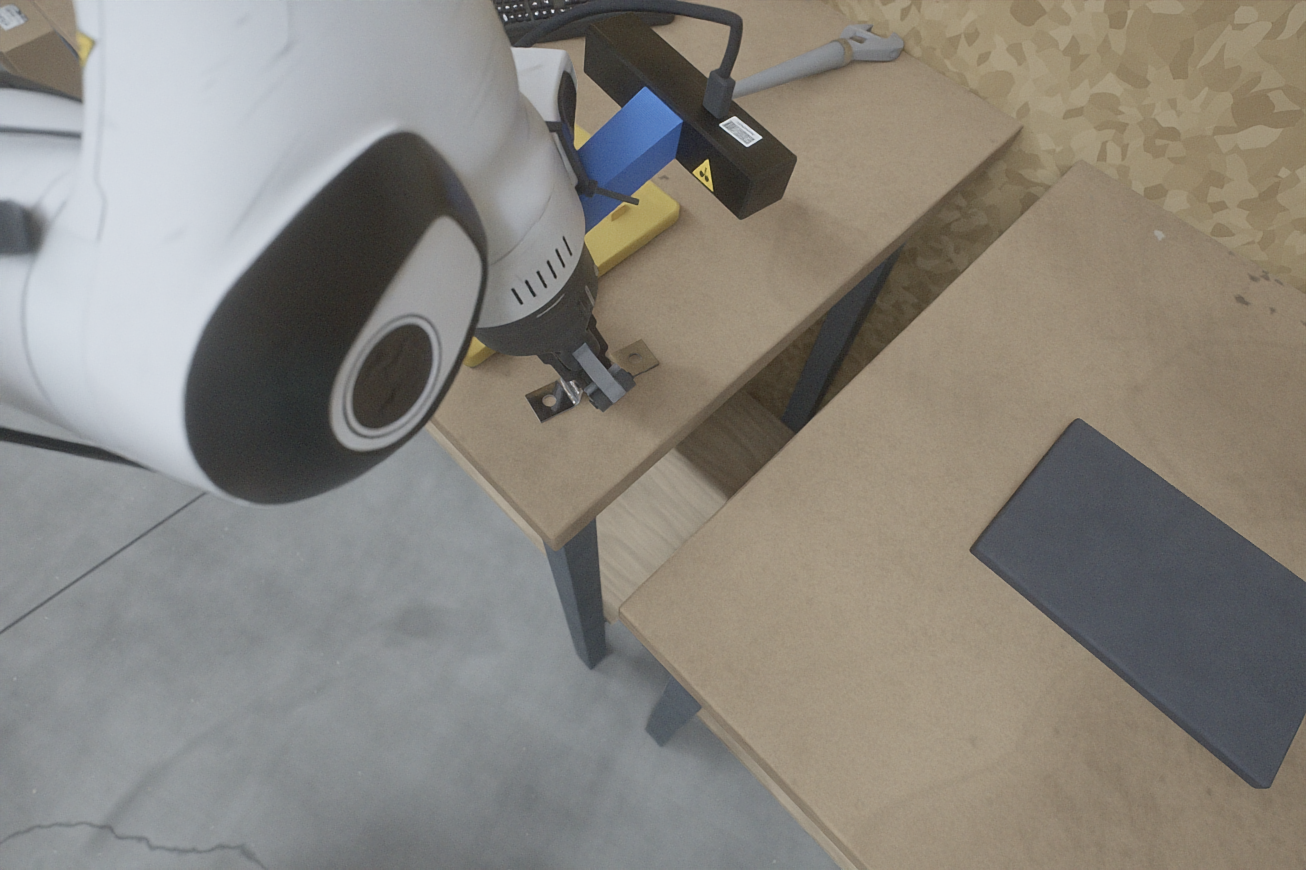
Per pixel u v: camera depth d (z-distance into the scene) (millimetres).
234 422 165
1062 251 588
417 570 1331
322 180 168
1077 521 461
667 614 428
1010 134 654
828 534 459
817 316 566
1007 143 661
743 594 437
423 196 183
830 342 972
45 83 1512
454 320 210
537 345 345
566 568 688
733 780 1197
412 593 1310
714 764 1207
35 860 1087
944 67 692
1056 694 420
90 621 1253
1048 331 548
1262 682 419
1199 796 399
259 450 172
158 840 1108
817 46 697
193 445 166
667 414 493
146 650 1237
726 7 718
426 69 183
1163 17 543
